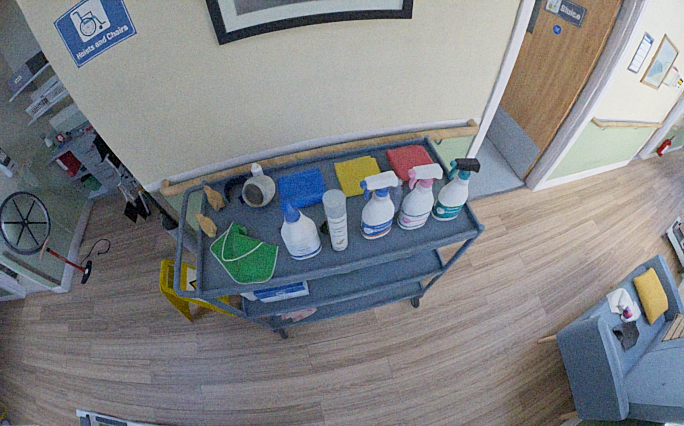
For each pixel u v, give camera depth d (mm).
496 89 899
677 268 1213
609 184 1937
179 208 1128
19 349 1097
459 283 1548
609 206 1776
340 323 1465
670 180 1951
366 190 571
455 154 1271
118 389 1146
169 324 1459
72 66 410
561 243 1623
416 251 712
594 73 938
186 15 470
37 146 1292
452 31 673
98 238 1882
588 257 1521
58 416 859
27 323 1292
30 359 1080
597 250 1541
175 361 1318
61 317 1401
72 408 953
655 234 1508
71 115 1534
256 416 1155
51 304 1459
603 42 746
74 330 1352
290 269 707
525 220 1767
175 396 1184
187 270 1252
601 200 1824
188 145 849
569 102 1211
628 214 1698
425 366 1285
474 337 1345
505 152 2102
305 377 1292
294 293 976
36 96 1140
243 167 934
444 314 1447
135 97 609
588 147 1506
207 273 706
